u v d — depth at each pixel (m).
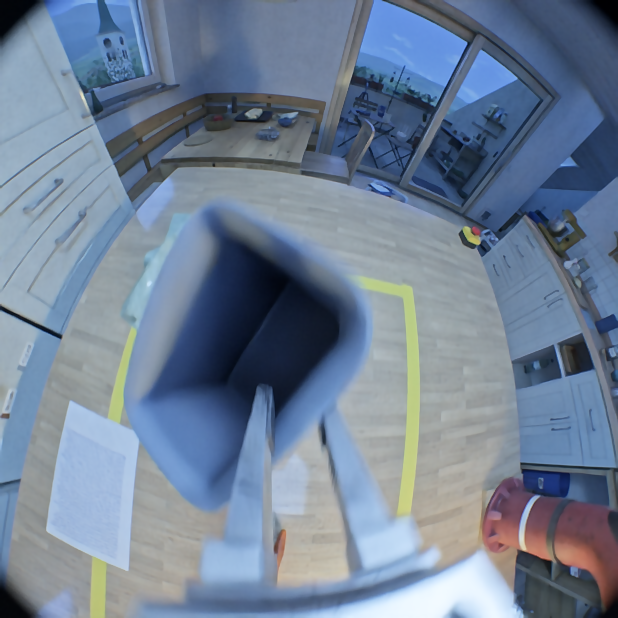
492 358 0.493
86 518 0.154
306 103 1.520
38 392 0.286
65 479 0.172
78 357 0.284
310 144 1.644
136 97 0.676
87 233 0.444
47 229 0.287
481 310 0.567
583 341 0.895
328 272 0.087
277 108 1.568
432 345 0.469
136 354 0.128
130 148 0.865
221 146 0.857
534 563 0.498
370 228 0.607
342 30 0.857
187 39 0.732
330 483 0.303
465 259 0.667
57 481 0.162
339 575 0.210
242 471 0.061
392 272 0.543
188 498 0.111
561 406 0.781
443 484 0.320
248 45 0.962
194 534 0.209
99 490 0.190
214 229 0.118
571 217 0.874
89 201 0.408
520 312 1.287
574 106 0.725
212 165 0.817
